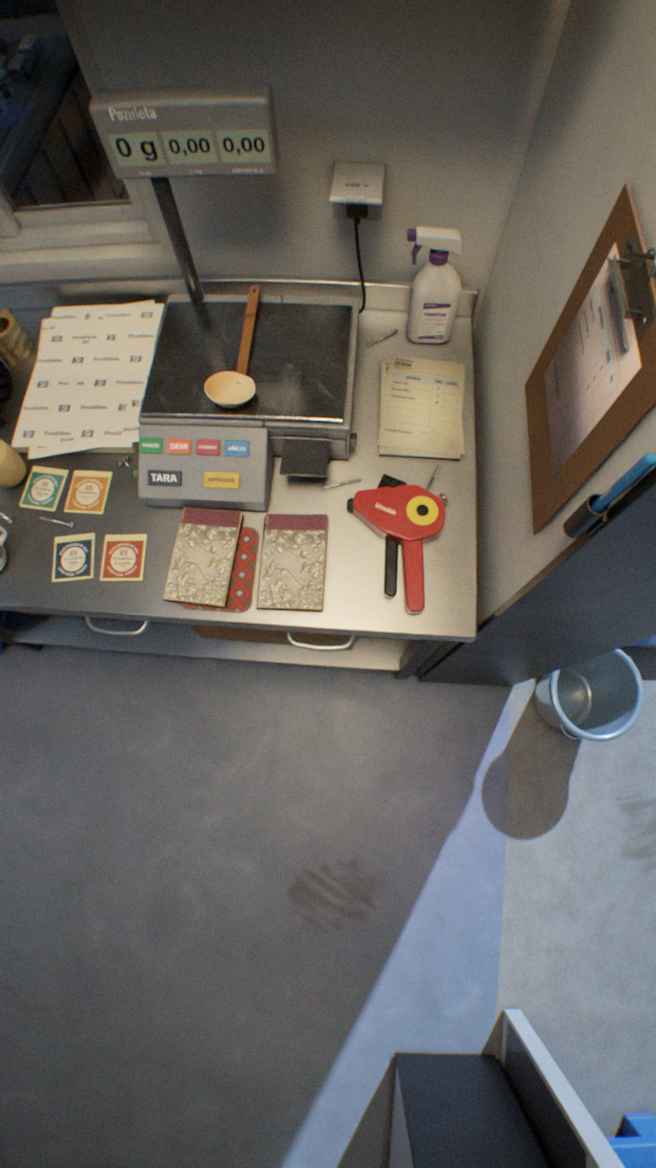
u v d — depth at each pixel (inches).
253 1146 55.73
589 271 20.19
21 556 37.74
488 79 25.71
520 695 69.88
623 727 58.41
